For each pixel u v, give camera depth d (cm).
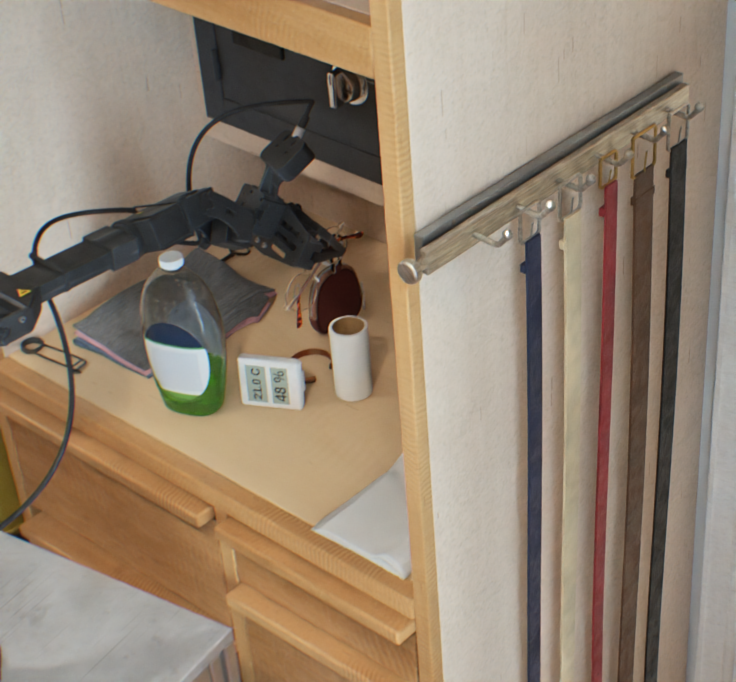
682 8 166.0
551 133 153.1
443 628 168.5
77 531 208.4
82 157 201.3
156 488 185.3
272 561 175.1
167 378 188.5
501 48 141.5
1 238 195.1
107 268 160.7
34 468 207.5
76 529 208.3
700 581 222.4
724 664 225.8
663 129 158.0
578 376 165.0
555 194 157.5
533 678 182.3
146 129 208.7
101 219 207.5
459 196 143.8
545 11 145.2
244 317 208.2
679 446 203.7
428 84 134.4
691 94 174.1
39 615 167.4
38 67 191.0
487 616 175.8
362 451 186.1
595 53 154.8
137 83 204.8
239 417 191.4
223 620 194.3
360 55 131.2
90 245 161.3
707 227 188.7
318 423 190.6
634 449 182.3
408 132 134.3
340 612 175.8
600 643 194.9
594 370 177.1
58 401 193.9
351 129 197.7
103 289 212.0
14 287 152.0
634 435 181.0
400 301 143.2
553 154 152.6
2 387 201.8
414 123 134.6
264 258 222.5
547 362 167.7
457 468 159.7
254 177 229.1
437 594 164.9
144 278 217.6
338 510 176.3
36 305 151.7
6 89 188.2
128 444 187.4
